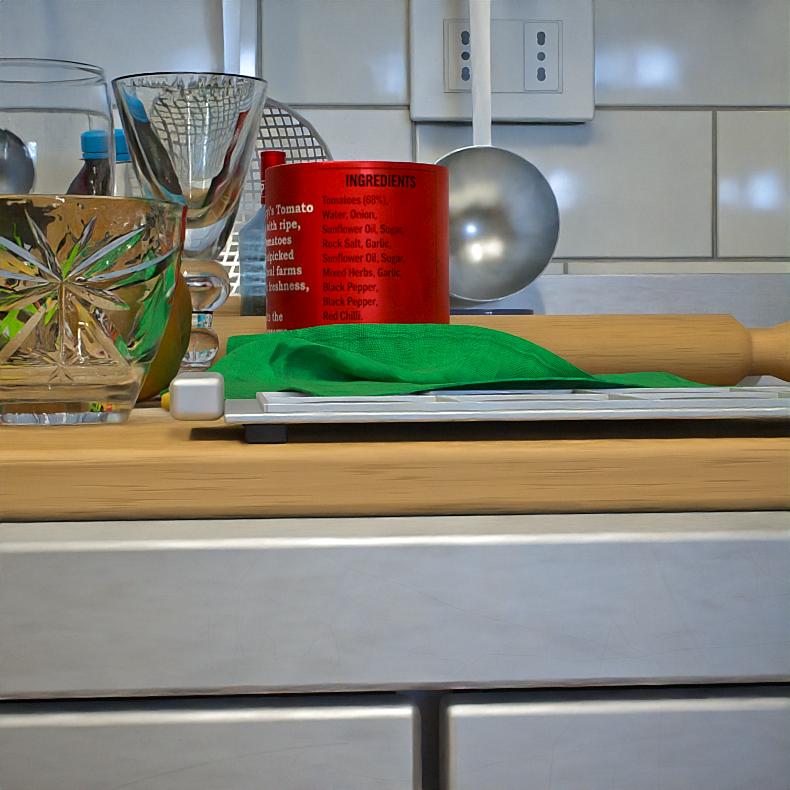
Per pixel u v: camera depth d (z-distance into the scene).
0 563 0.443
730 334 0.955
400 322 0.816
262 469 0.491
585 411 0.513
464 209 1.127
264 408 0.508
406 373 0.780
